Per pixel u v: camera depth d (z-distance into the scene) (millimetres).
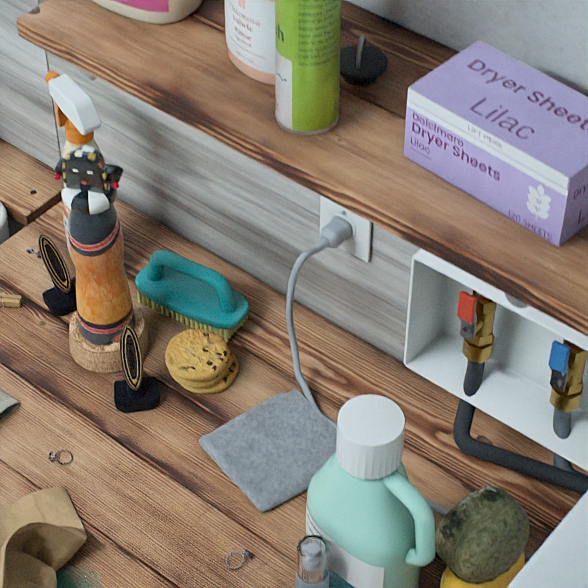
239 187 1791
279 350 1788
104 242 1640
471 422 1615
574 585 1105
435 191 1295
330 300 1803
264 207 1781
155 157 1871
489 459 1591
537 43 1376
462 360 1656
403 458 1672
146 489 1641
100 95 1871
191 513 1618
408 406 1726
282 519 1613
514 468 1582
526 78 1283
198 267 1771
